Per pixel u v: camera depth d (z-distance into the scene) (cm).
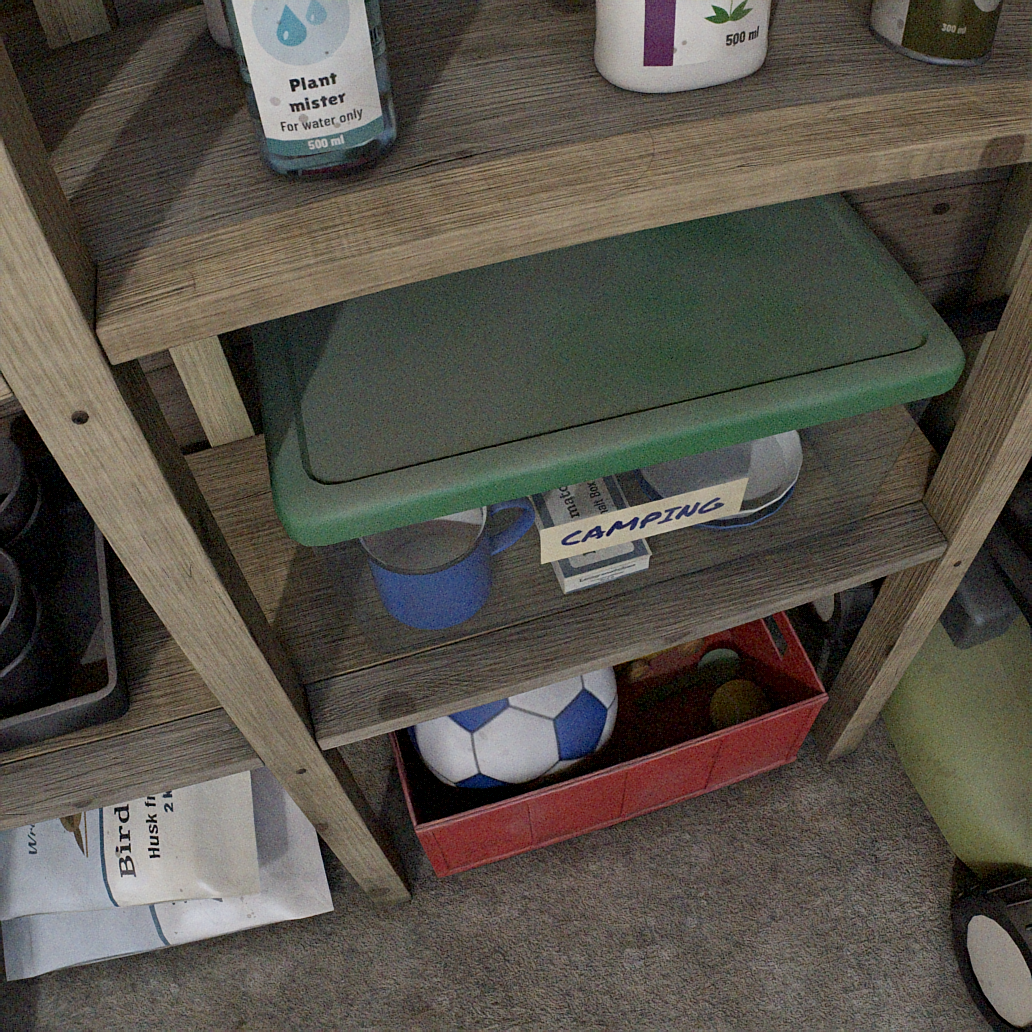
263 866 92.5
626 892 94.7
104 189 37.0
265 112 33.2
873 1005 85.3
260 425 82.1
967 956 86.6
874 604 81.3
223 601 45.6
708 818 98.9
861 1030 83.9
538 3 44.7
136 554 40.9
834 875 94.0
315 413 52.2
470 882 96.3
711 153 35.7
